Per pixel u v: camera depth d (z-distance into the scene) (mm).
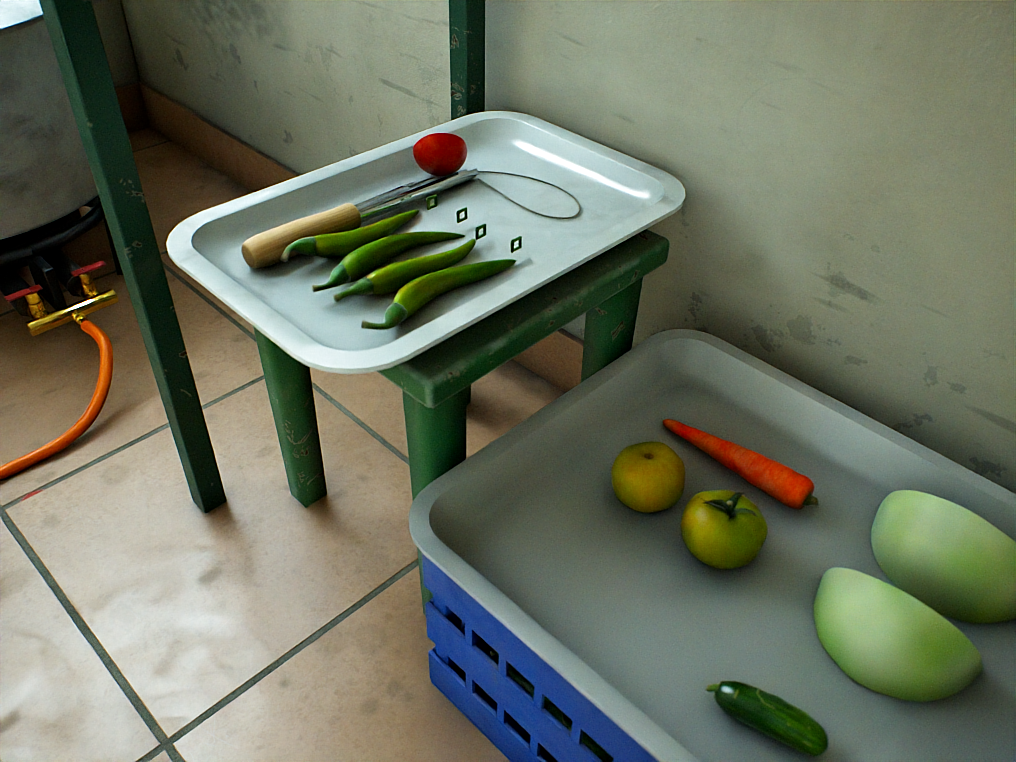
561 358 974
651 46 715
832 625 539
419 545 562
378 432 939
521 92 846
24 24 894
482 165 771
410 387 557
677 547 609
